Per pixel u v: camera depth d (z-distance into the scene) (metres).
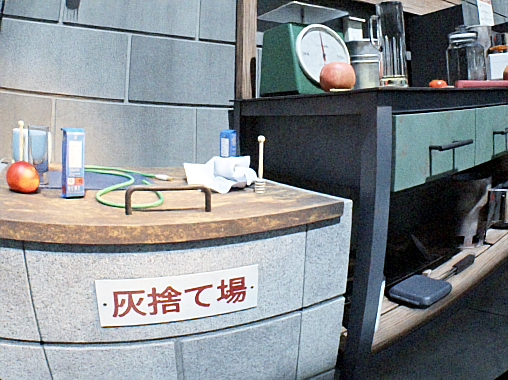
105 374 0.331
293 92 0.888
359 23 1.398
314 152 0.822
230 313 0.447
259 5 1.240
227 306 0.445
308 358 0.483
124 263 0.401
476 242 1.042
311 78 0.896
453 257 0.961
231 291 0.454
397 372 0.605
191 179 0.737
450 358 0.601
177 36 1.090
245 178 0.681
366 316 0.530
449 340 0.696
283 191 0.672
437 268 0.903
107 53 0.978
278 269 0.500
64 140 0.517
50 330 0.322
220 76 1.125
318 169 0.800
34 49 0.881
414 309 0.678
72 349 0.325
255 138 1.058
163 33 1.066
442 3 1.658
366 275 0.555
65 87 0.904
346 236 0.571
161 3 1.081
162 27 1.068
